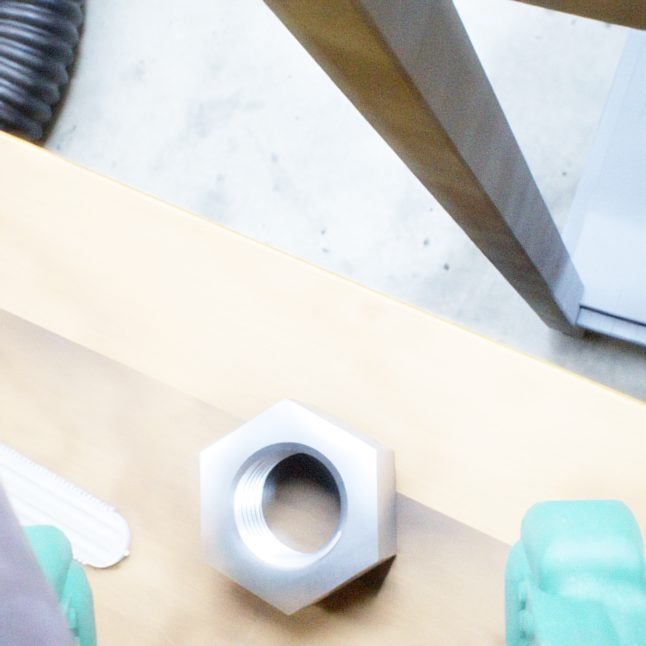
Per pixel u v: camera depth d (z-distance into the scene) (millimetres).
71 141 1305
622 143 1023
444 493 231
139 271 250
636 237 1014
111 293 251
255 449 224
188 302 247
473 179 498
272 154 1252
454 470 231
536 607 174
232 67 1270
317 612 235
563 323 1045
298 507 237
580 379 228
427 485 232
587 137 1180
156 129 1284
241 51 1270
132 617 243
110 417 248
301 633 235
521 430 229
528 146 1192
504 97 1202
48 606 54
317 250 1232
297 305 241
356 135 1233
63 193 255
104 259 252
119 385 248
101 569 246
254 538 227
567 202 1179
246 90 1265
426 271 1204
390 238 1216
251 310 243
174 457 244
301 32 350
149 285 249
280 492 238
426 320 235
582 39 1190
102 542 244
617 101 1042
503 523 228
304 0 316
